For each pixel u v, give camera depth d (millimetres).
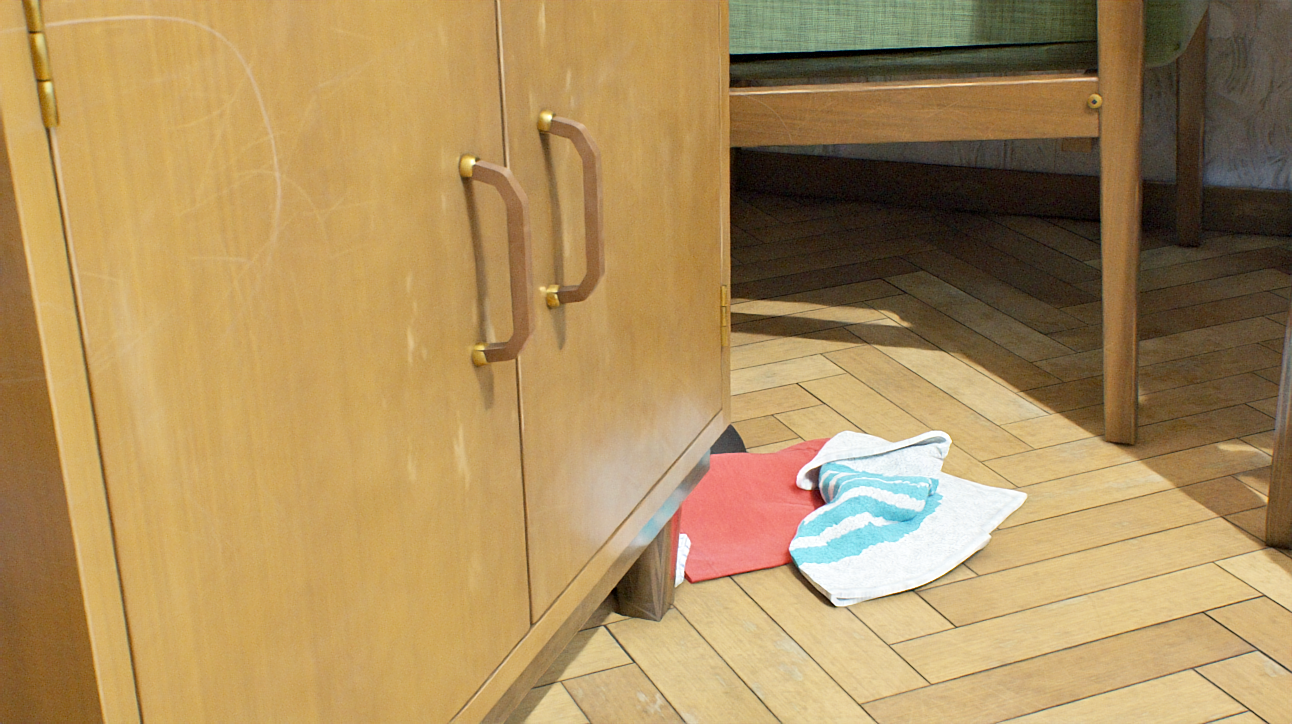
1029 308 1841
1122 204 1446
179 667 661
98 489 603
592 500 1033
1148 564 1329
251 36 655
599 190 906
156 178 612
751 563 1334
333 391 741
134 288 608
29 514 599
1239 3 1964
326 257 723
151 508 632
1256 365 1682
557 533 989
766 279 1948
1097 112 1429
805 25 1539
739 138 1552
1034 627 1248
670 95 1073
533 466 946
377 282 764
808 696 1173
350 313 746
